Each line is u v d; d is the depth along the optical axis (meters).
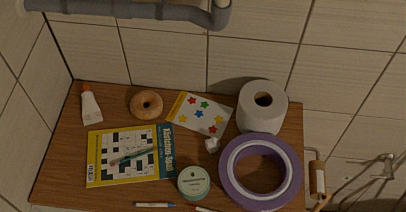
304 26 0.801
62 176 0.904
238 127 0.972
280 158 0.889
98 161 0.921
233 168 0.867
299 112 1.003
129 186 0.892
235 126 0.979
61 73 0.989
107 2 0.747
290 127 0.979
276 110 0.890
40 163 0.925
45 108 0.921
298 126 0.980
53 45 0.928
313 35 0.817
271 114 0.884
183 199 0.876
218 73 0.965
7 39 0.737
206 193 0.869
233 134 0.967
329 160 1.280
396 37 0.794
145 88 1.042
